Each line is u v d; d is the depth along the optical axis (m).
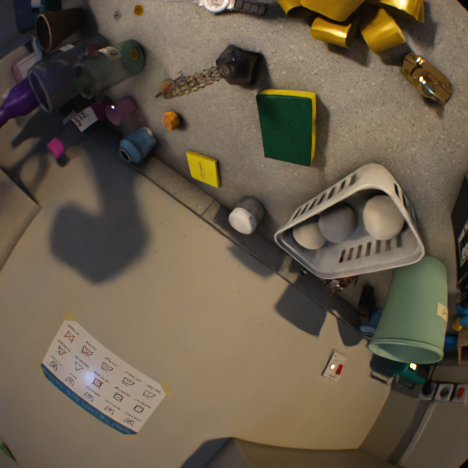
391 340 0.202
